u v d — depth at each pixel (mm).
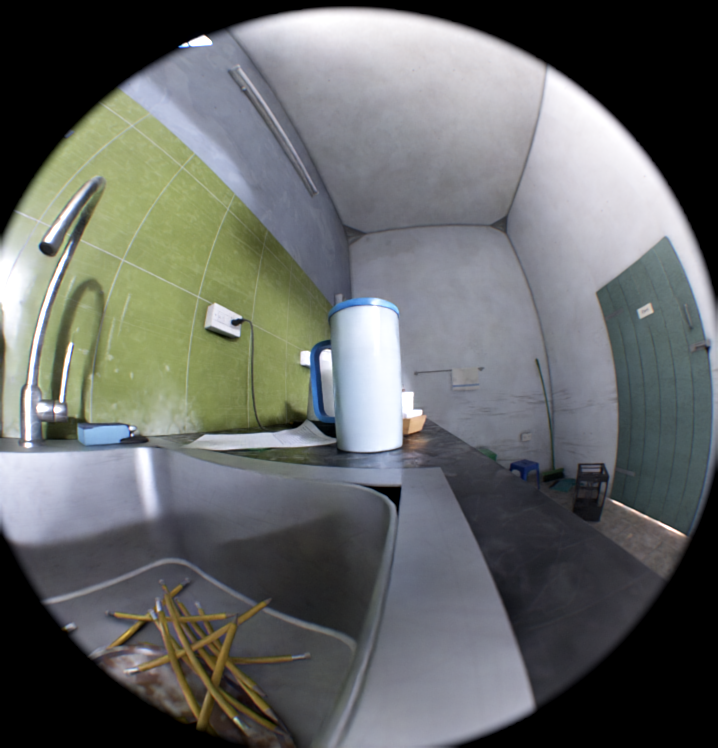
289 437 415
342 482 153
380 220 2129
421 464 195
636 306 390
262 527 162
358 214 2033
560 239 954
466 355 1928
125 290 253
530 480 1469
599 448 830
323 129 903
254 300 716
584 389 1069
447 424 1924
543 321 1610
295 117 741
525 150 662
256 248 701
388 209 1937
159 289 341
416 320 2107
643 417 403
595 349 896
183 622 73
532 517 64
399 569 53
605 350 781
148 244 279
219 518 178
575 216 647
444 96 444
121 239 205
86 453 116
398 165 1303
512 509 78
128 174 134
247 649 78
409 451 260
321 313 1390
